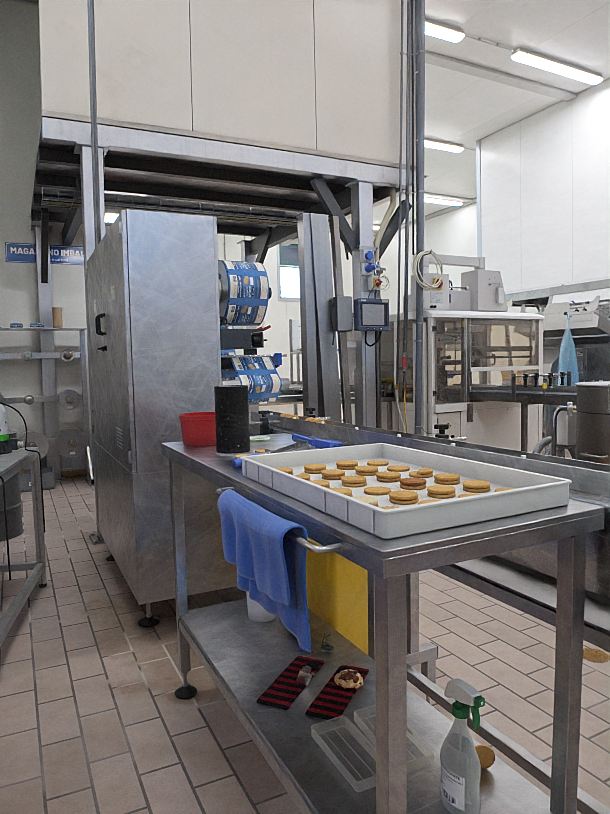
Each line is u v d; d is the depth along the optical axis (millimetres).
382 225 4789
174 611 2779
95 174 3254
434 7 6251
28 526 4324
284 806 1519
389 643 855
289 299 16440
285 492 1177
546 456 1306
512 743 1395
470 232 14189
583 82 8022
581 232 8463
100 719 1919
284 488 1180
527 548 1207
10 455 2793
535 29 6689
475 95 8427
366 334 4679
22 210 5894
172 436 2492
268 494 1190
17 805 1526
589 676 2107
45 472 5884
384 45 4639
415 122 4812
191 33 3954
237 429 1698
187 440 1921
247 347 2715
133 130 3825
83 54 3658
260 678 1608
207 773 1652
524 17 6445
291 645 1796
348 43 4494
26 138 5868
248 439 1732
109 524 3156
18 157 5846
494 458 1352
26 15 5789
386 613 852
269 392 2741
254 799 1547
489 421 5075
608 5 6201
